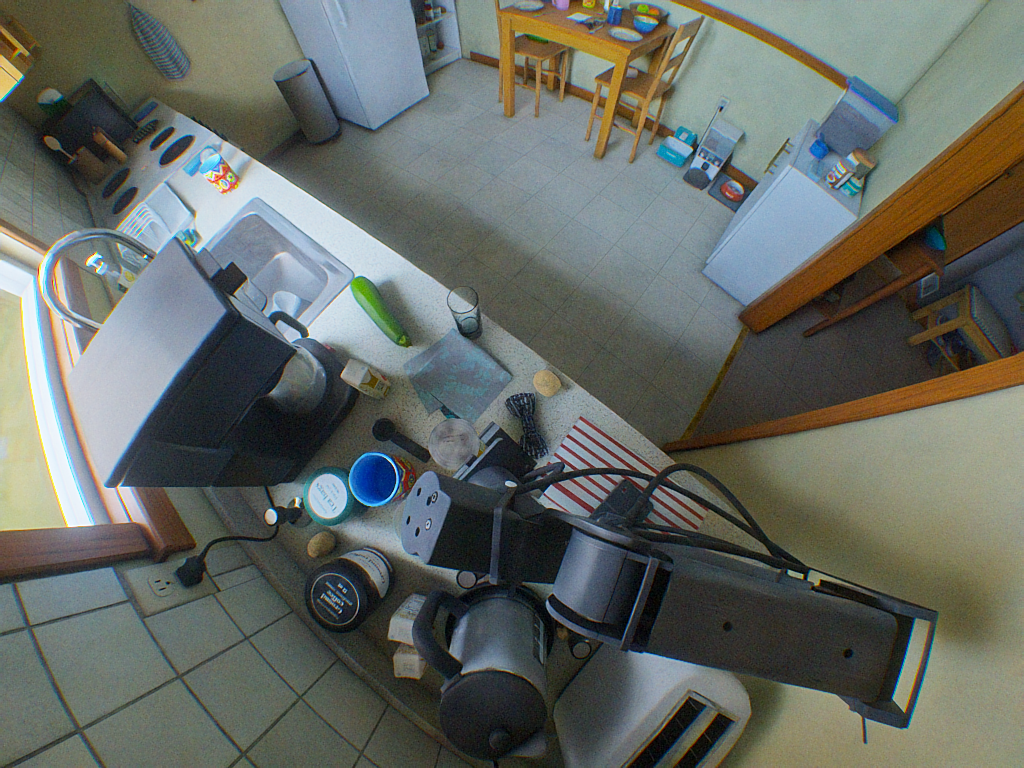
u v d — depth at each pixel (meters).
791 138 1.362
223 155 0.804
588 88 1.980
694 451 1.118
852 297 1.600
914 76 0.675
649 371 1.509
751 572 0.239
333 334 0.606
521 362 0.579
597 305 1.602
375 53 1.539
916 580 0.229
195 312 0.249
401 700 0.385
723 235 1.555
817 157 0.900
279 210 0.706
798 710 0.253
